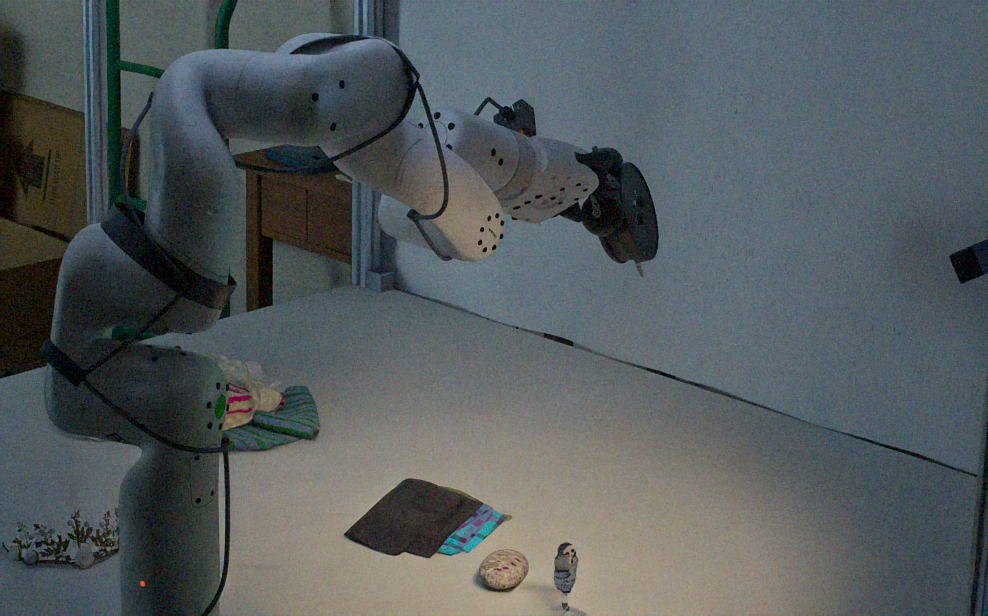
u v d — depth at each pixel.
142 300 2.436
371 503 2.990
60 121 5.404
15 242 5.242
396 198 2.679
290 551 2.853
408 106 2.558
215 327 3.583
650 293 3.432
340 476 3.068
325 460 3.116
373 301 3.709
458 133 2.754
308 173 4.407
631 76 3.376
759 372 3.322
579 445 3.182
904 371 3.167
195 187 2.427
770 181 3.244
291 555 2.843
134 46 5.213
